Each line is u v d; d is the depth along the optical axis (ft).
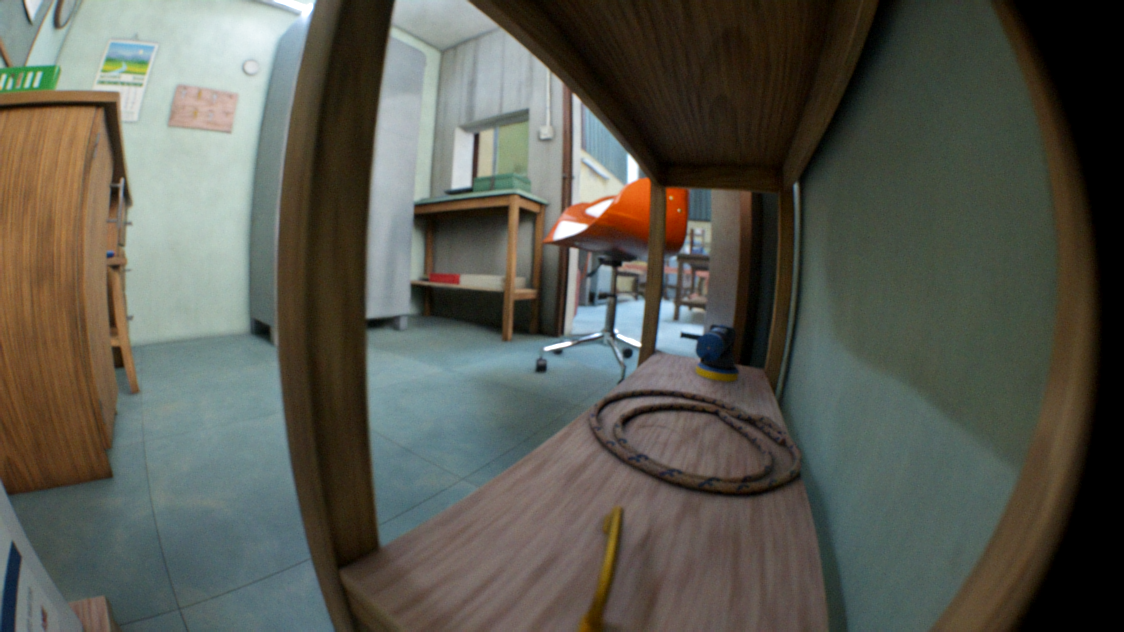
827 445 1.069
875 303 0.793
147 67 3.441
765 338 3.731
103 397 1.514
